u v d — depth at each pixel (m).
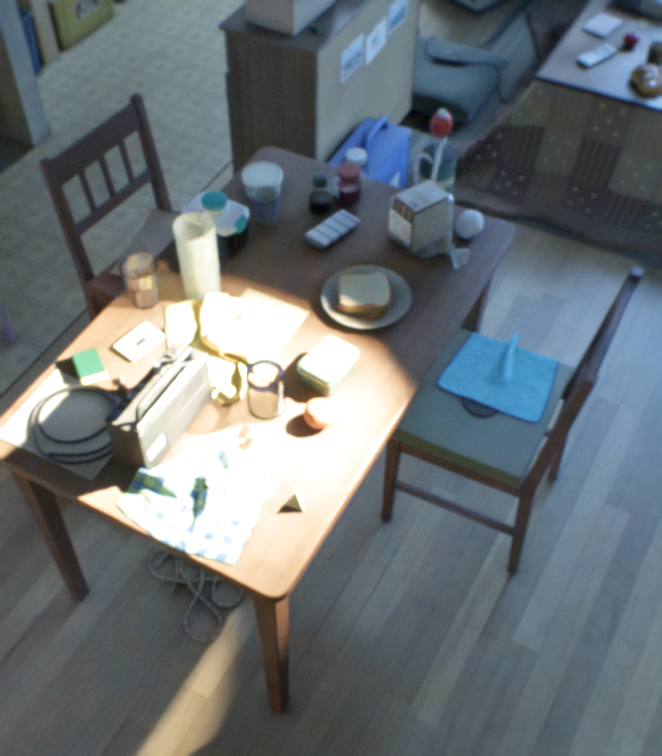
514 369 2.356
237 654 2.368
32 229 3.437
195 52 4.158
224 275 2.218
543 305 3.100
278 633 1.894
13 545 2.593
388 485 2.461
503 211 3.373
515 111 3.357
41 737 2.253
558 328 3.032
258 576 1.712
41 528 2.194
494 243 2.255
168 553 2.542
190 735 2.243
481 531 2.567
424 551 2.534
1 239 3.408
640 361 2.932
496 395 2.298
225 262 2.247
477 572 2.489
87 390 2.004
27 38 3.949
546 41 4.070
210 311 2.128
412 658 2.344
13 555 2.573
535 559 2.507
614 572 2.475
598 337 2.200
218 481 1.843
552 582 2.463
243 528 1.774
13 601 2.484
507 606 2.424
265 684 2.316
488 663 2.329
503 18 4.246
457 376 2.349
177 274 2.226
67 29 4.145
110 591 2.492
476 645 2.360
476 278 2.181
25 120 3.654
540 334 3.019
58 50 4.210
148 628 2.421
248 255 2.260
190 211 2.211
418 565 2.508
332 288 2.153
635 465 2.686
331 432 1.914
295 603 2.451
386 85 3.384
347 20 2.889
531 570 2.487
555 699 2.266
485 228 2.290
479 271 2.196
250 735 2.237
